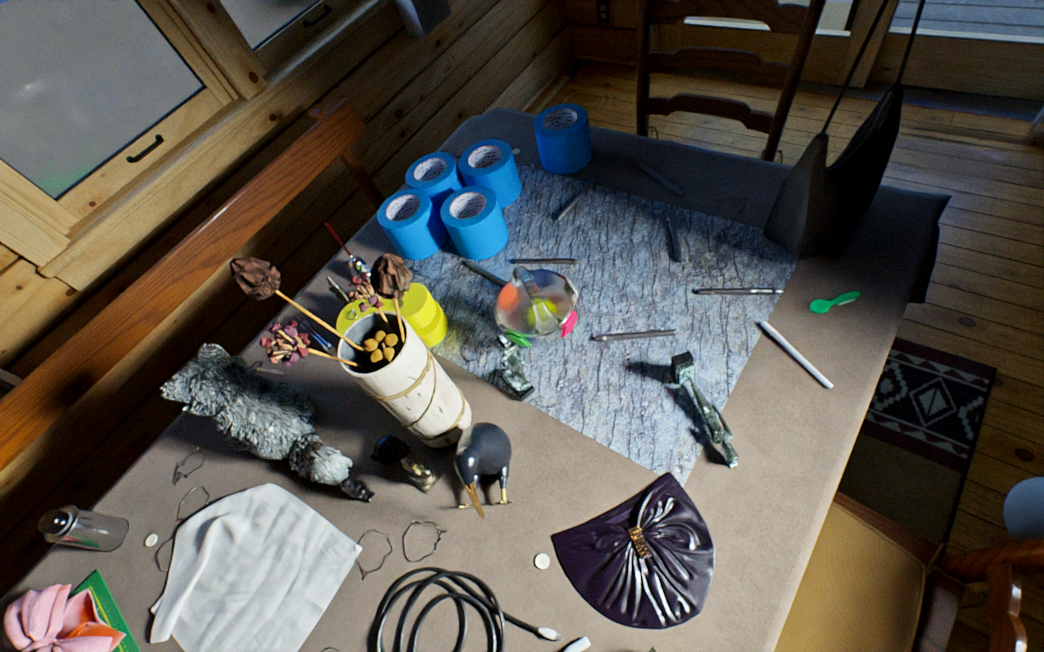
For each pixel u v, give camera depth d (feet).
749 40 7.388
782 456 2.344
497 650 2.186
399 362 2.087
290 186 4.508
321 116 4.584
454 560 2.436
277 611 2.499
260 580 2.607
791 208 2.570
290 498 2.828
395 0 5.707
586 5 8.304
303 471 2.805
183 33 4.499
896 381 4.778
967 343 4.838
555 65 8.888
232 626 2.511
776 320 2.729
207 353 2.682
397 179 6.958
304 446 2.806
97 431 5.059
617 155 3.767
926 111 6.563
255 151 5.318
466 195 3.424
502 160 3.519
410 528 2.575
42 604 2.561
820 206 2.520
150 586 2.739
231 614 2.544
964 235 5.467
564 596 2.239
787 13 3.782
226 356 2.727
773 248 2.986
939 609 2.613
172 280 4.013
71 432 4.862
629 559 2.216
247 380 2.811
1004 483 4.156
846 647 2.525
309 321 3.574
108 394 5.004
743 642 1.988
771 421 2.443
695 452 2.445
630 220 3.377
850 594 2.634
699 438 2.478
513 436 2.720
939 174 5.977
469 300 3.324
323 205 6.166
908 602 2.579
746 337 2.713
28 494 4.769
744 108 4.401
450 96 7.245
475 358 3.057
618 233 3.339
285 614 2.481
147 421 5.429
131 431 5.342
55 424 4.758
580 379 2.810
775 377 2.558
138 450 5.457
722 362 2.667
